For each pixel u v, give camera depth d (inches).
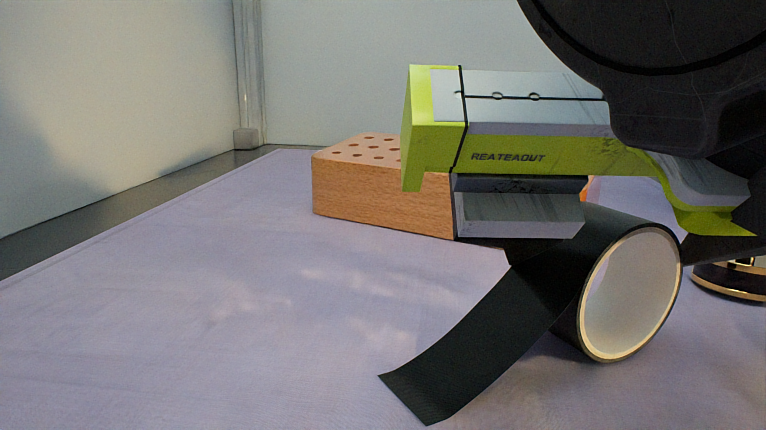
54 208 16.09
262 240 14.35
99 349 8.87
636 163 5.87
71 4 16.29
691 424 7.29
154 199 18.44
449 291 11.38
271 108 30.27
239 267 12.47
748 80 1.98
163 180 21.30
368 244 14.20
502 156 5.72
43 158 15.54
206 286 11.40
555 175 6.11
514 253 7.75
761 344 9.45
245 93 29.07
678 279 8.89
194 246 13.80
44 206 15.69
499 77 5.50
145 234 14.65
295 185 20.69
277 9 28.57
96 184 17.94
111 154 18.63
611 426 7.22
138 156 20.24
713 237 8.17
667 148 2.45
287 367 8.46
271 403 7.57
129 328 9.58
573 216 6.22
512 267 8.91
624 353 8.78
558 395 7.88
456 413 7.43
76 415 7.24
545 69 27.53
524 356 8.91
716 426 7.26
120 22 18.68
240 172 22.85
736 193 4.93
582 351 8.39
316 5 28.22
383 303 10.76
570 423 7.27
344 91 29.38
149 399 7.60
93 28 17.33
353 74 29.03
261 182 21.08
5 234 14.37
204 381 8.05
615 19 2.47
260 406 7.50
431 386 7.87
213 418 7.23
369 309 10.49
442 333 9.61
